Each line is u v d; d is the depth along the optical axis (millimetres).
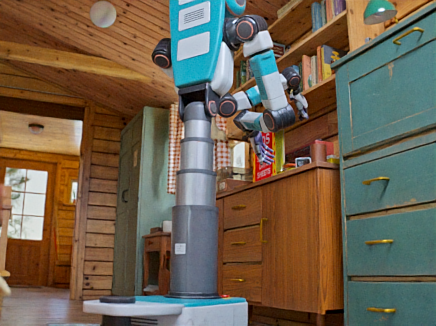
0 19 3844
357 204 1625
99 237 4685
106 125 4949
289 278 1903
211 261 1533
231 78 1713
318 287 1722
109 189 4827
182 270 1508
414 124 1417
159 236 3512
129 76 4062
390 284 1437
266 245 2100
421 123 1391
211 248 1542
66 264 7031
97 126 4922
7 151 7273
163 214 4078
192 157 1607
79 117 4870
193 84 1699
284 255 1958
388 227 1476
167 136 4240
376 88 1596
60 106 4808
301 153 2328
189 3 1775
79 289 4487
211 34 1690
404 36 1445
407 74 1467
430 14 1392
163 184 4133
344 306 1621
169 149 4032
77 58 3870
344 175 1708
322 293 1710
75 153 7569
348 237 1648
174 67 1751
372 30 2111
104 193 4799
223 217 2544
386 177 1494
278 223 2030
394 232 1450
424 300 1307
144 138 4145
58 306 3671
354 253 1609
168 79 4044
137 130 4347
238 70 3273
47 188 7466
